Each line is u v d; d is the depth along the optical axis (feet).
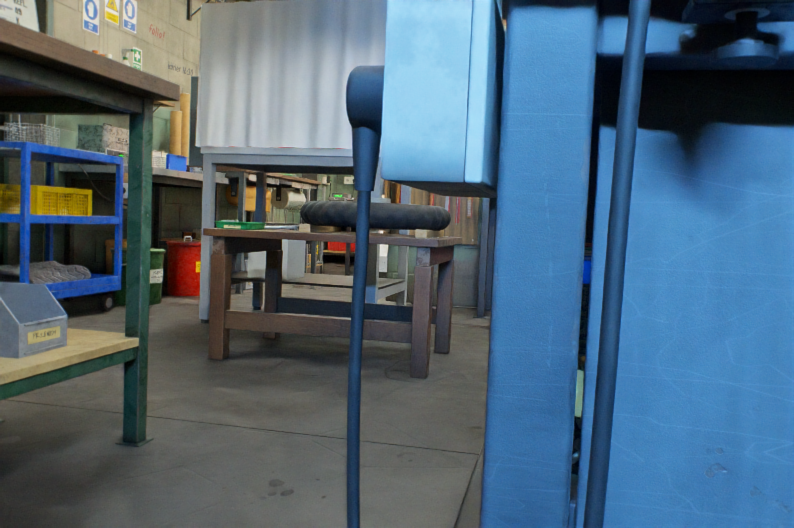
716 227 1.104
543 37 1.018
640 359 1.139
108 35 14.678
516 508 1.061
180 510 4.354
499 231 1.047
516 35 1.026
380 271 20.224
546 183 1.027
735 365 1.108
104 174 13.349
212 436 5.820
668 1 0.993
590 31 1.004
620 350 1.145
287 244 11.709
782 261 1.085
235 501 4.527
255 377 7.992
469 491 4.869
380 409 6.874
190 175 14.302
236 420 6.299
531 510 1.056
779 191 1.081
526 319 1.043
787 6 0.869
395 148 1.023
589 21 1.003
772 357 1.095
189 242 15.317
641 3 0.785
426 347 8.264
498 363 1.056
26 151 10.252
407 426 6.345
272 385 7.651
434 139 1.009
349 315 10.308
